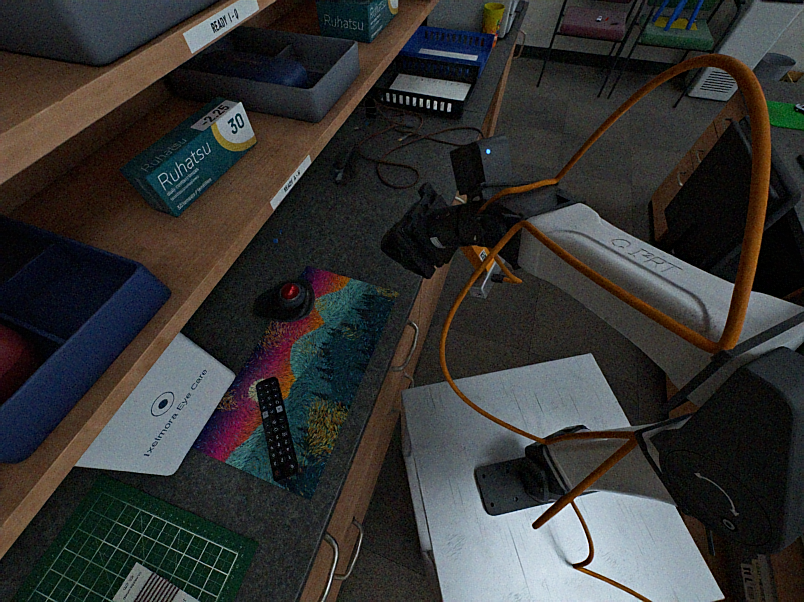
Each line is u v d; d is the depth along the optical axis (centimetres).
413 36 133.2
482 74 123.4
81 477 53.4
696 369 19.0
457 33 131.6
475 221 35.6
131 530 49.3
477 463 54.2
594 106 276.2
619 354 158.2
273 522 49.7
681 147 244.2
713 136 162.2
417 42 138.3
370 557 118.5
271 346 65.0
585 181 225.7
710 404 17.6
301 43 53.6
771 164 94.9
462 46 134.5
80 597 45.3
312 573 57.7
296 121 47.1
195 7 25.8
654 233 199.2
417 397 60.1
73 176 41.3
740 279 15.2
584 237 25.9
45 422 24.1
